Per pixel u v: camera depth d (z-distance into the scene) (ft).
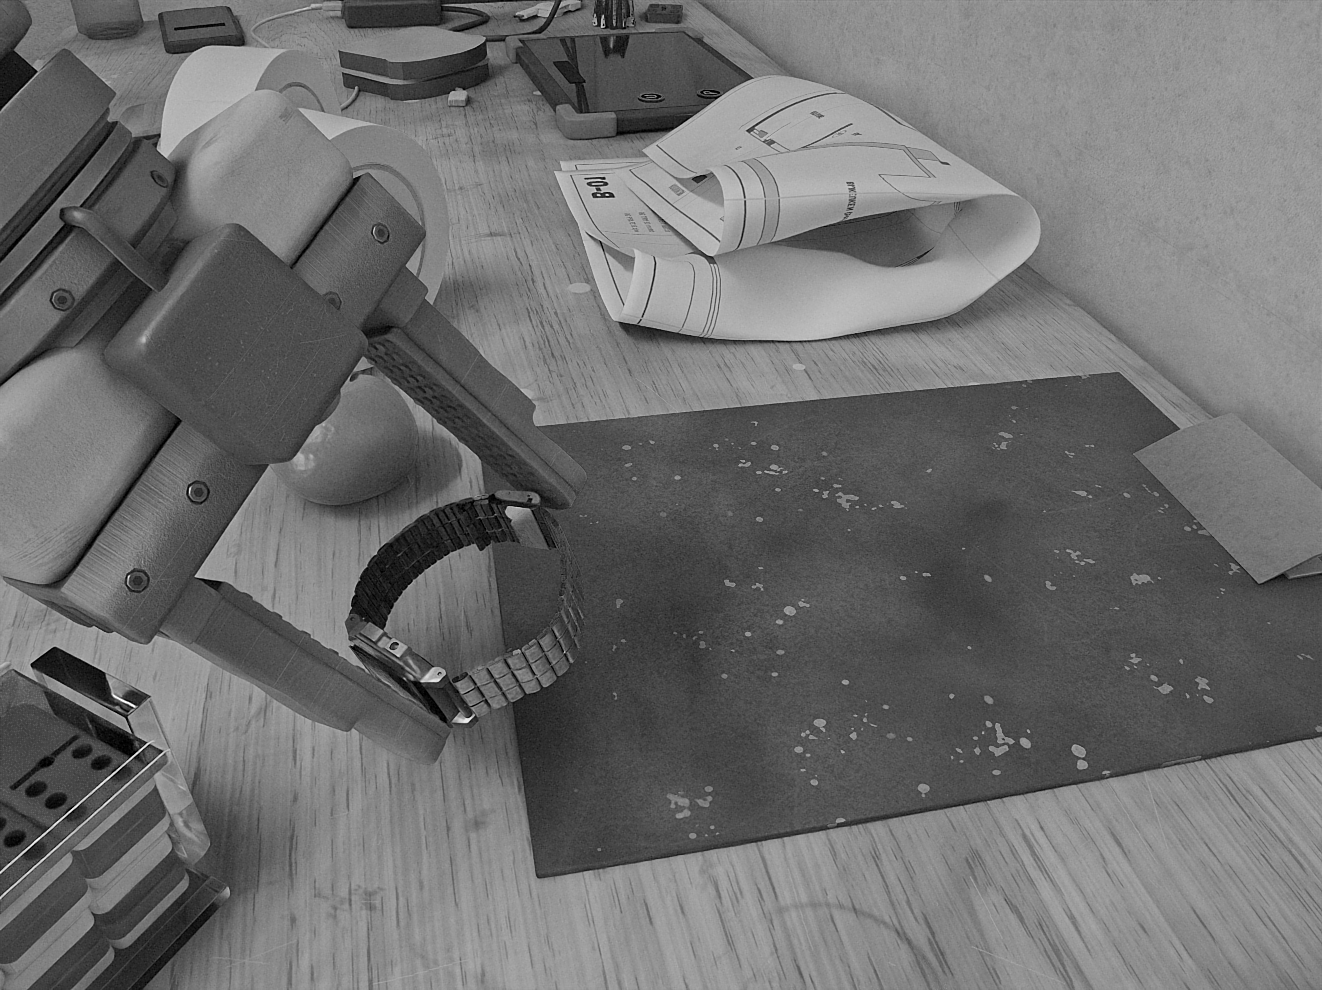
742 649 1.196
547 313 1.870
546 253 2.077
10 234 0.586
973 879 0.972
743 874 0.974
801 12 3.146
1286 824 1.024
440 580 1.294
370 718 0.822
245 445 0.655
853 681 1.159
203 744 1.080
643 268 1.694
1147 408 1.637
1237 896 0.959
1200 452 1.478
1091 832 1.015
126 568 0.652
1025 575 1.308
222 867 0.964
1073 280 2.024
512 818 1.018
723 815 1.014
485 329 1.818
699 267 1.747
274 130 0.712
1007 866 0.984
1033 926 0.934
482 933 0.920
